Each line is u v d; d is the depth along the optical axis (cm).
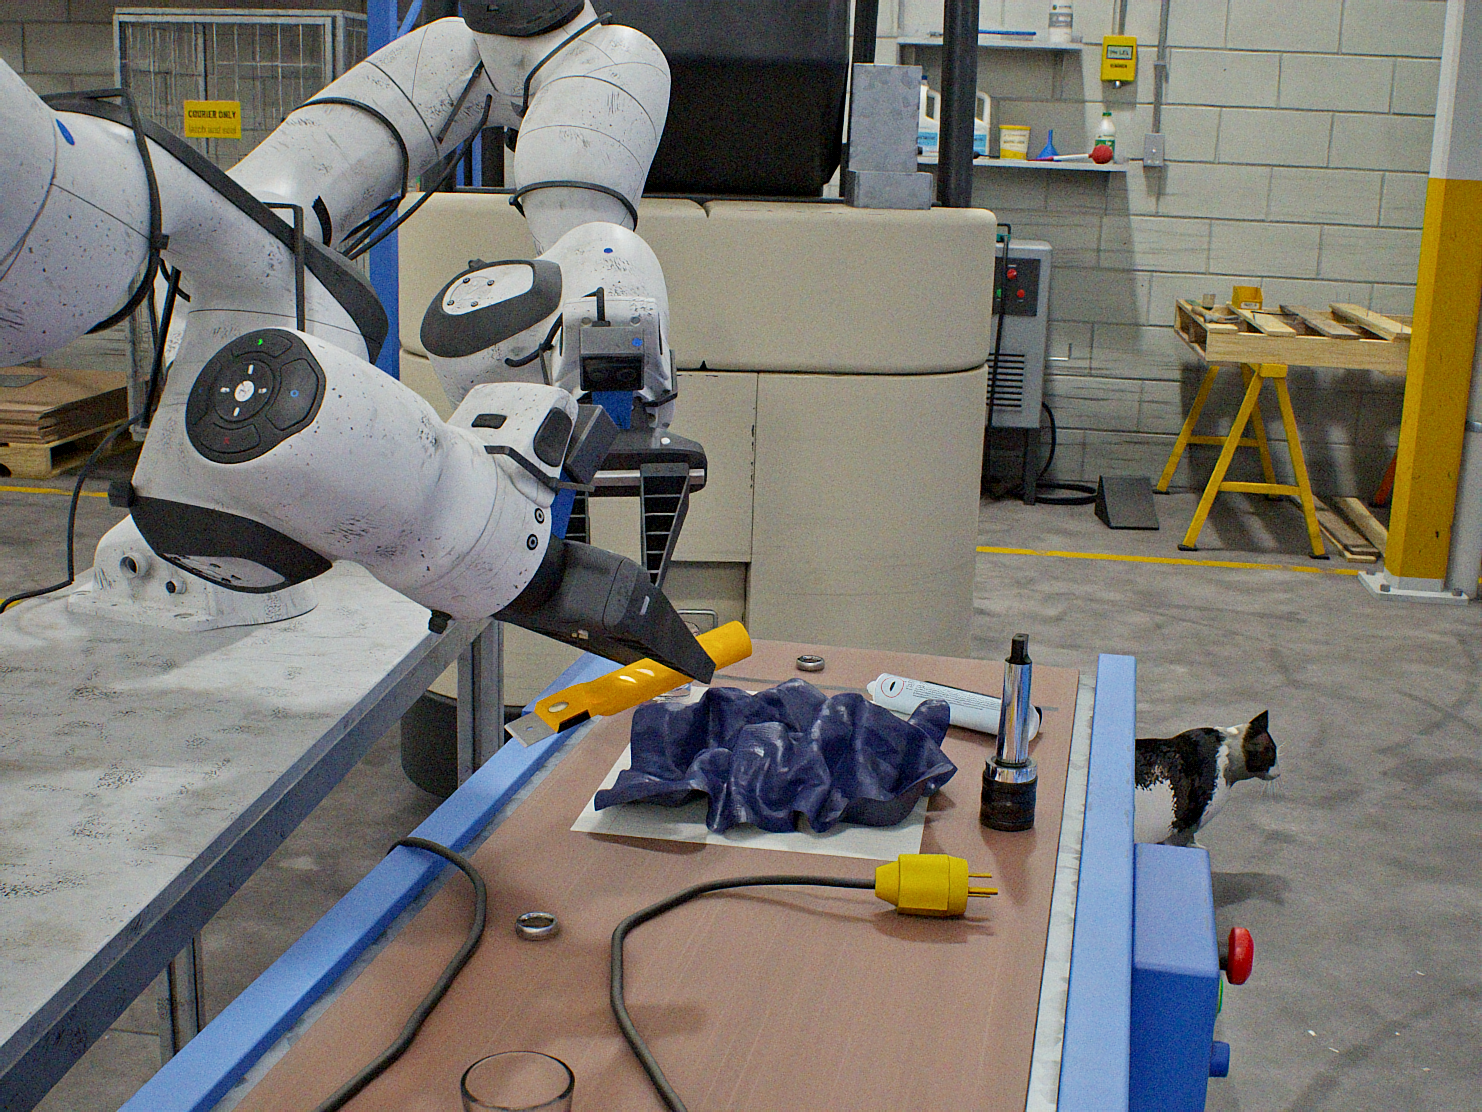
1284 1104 238.8
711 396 289.7
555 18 146.6
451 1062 89.8
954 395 298.1
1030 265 607.9
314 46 675.8
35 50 690.6
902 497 297.2
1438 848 329.5
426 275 289.2
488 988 97.8
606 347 112.5
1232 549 571.3
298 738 127.2
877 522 297.1
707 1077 89.3
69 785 116.6
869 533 297.4
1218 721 399.4
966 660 162.6
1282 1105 238.5
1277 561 556.8
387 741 368.5
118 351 715.4
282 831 121.7
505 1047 91.5
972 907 110.3
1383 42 623.9
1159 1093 108.3
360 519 81.1
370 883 109.7
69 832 108.9
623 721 142.7
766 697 132.2
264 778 119.2
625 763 133.2
